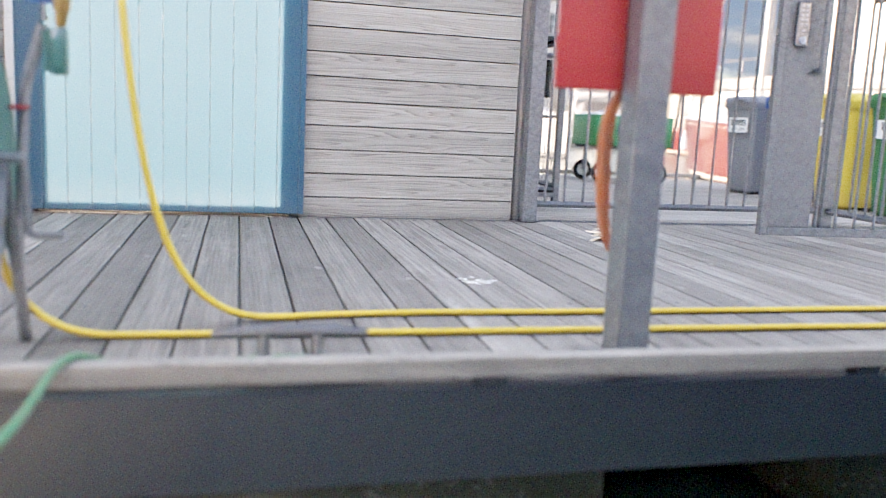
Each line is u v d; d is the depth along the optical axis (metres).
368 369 1.638
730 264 3.443
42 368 1.494
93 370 1.515
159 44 3.994
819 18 3.885
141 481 1.567
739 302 2.678
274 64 4.134
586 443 1.780
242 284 2.578
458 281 2.794
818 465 2.160
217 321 2.113
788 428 1.897
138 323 2.057
